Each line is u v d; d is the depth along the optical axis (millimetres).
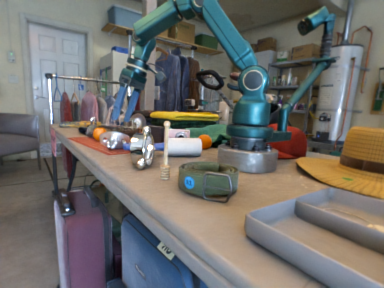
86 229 775
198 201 343
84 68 3892
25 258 1288
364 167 484
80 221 772
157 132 865
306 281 186
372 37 3431
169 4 558
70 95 3847
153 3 1785
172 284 506
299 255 192
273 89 4643
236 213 308
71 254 764
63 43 3653
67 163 1765
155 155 660
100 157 600
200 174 348
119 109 663
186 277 490
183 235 261
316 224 276
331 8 3435
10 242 1427
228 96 5804
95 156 609
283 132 584
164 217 296
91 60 3815
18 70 3292
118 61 3374
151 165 543
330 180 460
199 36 4676
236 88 1344
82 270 790
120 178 436
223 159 549
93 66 3865
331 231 262
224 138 841
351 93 3384
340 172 523
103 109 1873
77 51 3789
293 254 197
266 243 220
